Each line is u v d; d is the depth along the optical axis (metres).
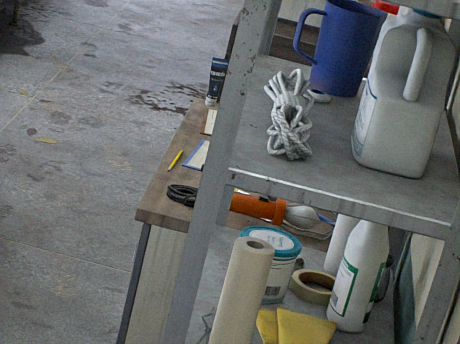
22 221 4.605
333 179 1.837
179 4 8.607
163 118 6.138
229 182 1.788
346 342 2.197
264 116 2.056
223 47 7.743
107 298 4.178
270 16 2.427
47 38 7.035
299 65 2.431
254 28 1.706
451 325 1.797
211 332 1.928
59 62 6.639
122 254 4.538
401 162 1.907
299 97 1.979
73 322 3.963
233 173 1.783
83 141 5.568
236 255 1.862
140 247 2.700
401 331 2.296
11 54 6.583
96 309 4.085
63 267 4.322
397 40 1.903
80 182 5.101
